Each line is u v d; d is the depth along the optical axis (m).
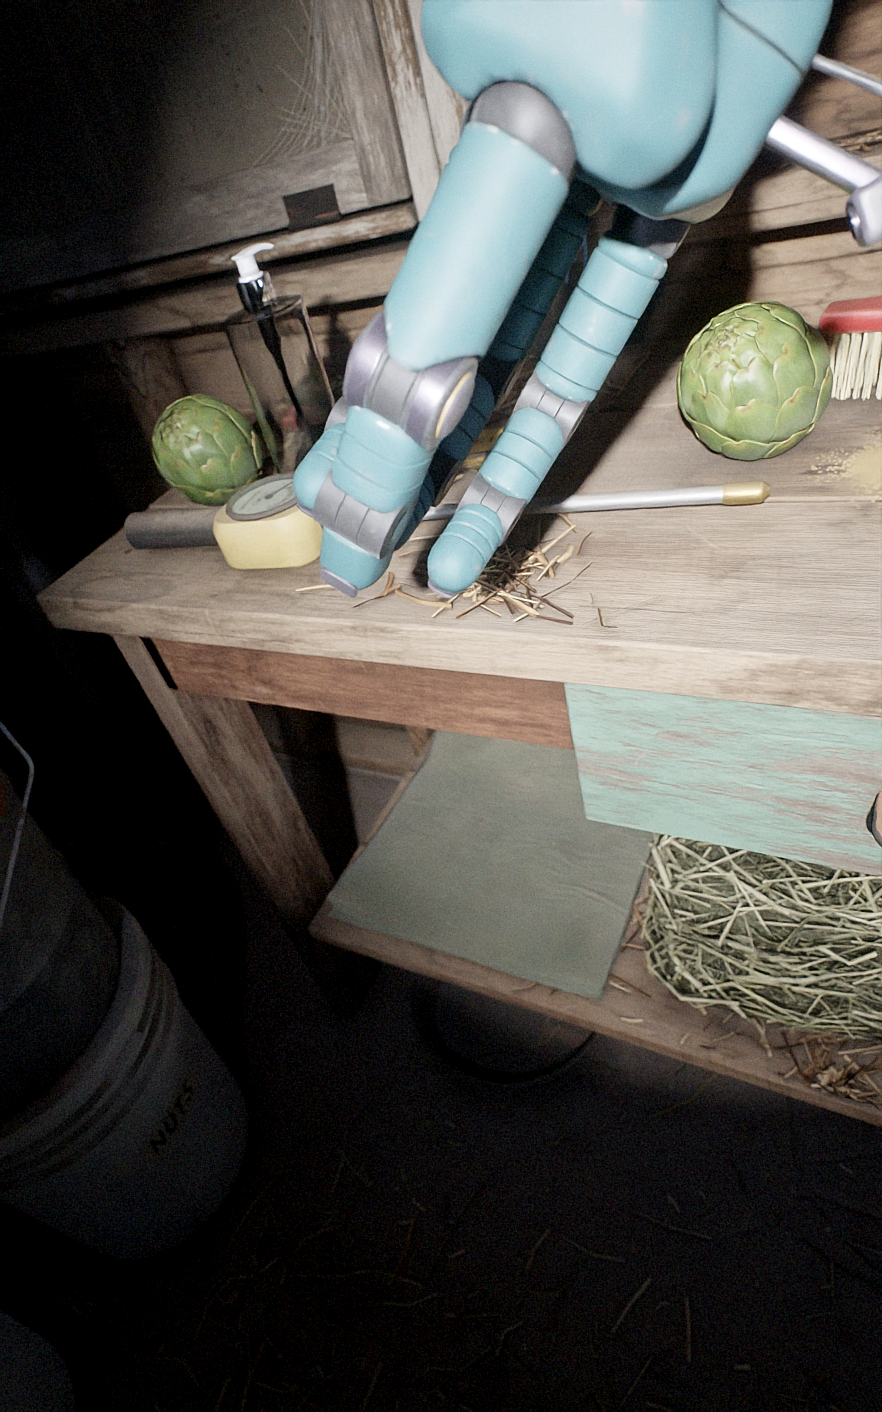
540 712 0.569
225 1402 0.876
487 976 0.930
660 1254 0.873
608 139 0.229
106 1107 0.818
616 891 0.959
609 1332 0.834
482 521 0.363
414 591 0.561
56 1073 0.784
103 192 1.010
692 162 0.258
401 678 0.615
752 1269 0.842
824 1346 0.783
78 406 1.409
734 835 0.536
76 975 0.787
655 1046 0.828
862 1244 0.834
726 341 0.508
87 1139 0.822
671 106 0.223
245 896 1.427
